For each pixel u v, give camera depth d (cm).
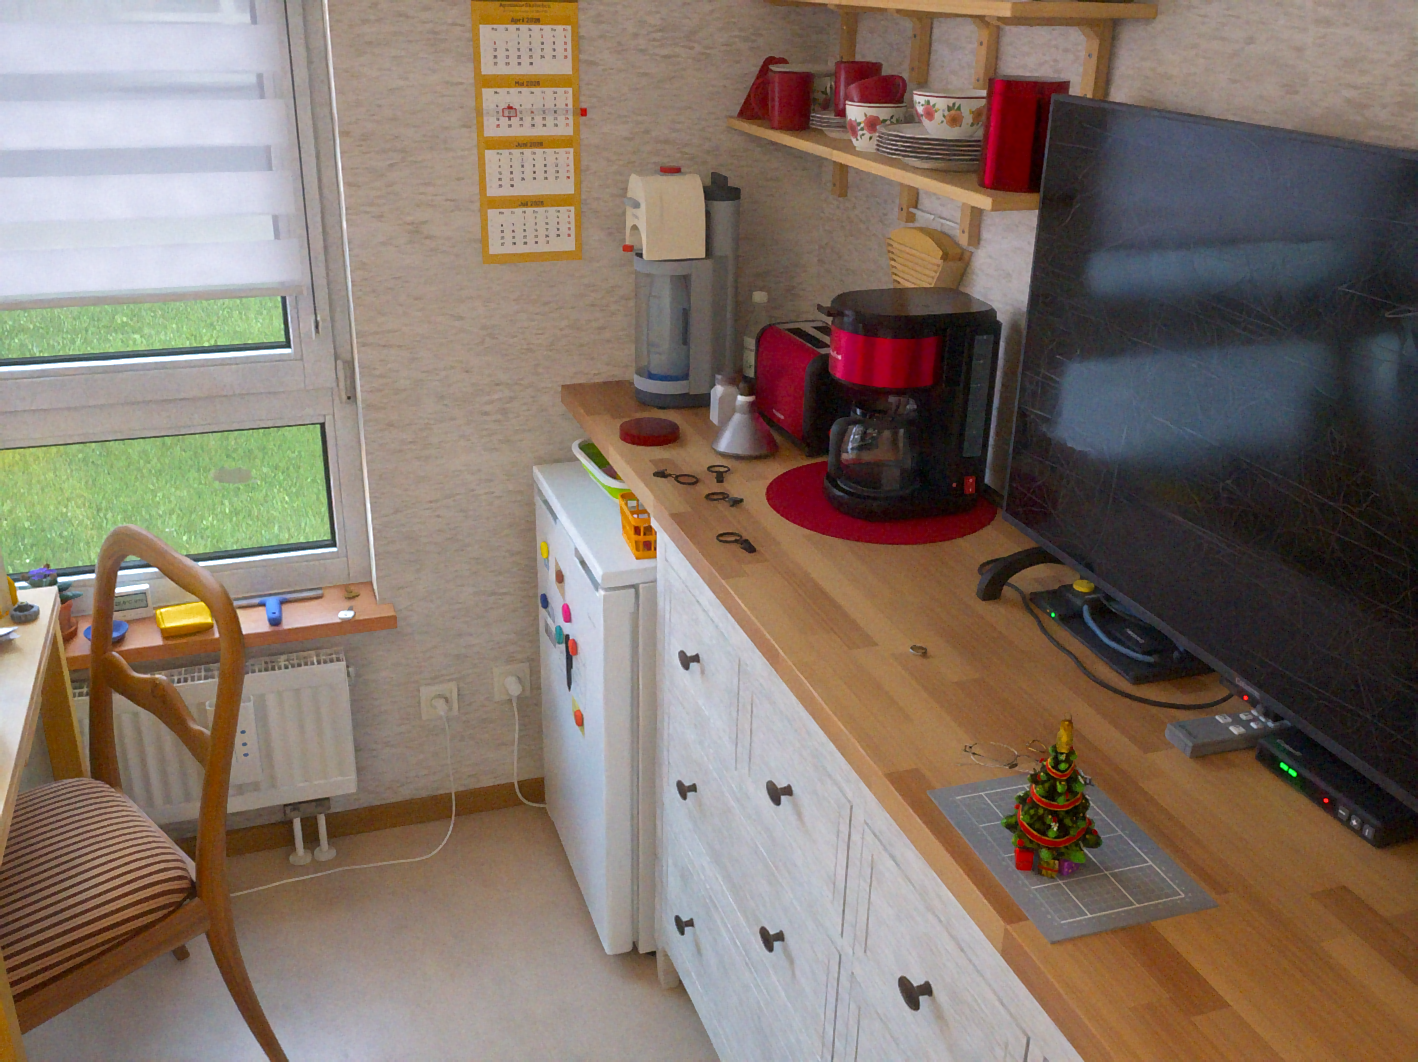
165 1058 229.9
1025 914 119.3
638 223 241.6
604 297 263.6
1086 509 168.7
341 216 250.1
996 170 174.5
